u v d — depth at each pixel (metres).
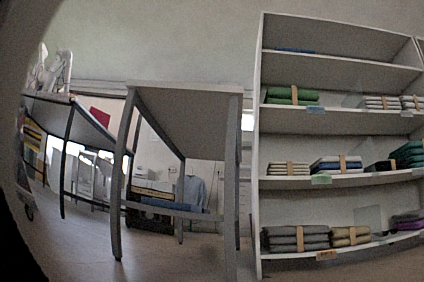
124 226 1.775
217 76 4.444
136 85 0.936
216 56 3.925
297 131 1.539
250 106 4.837
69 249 0.319
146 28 3.145
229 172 0.882
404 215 1.230
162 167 3.820
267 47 1.866
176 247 1.380
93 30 2.891
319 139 1.598
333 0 3.033
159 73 4.207
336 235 1.002
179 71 4.210
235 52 3.873
